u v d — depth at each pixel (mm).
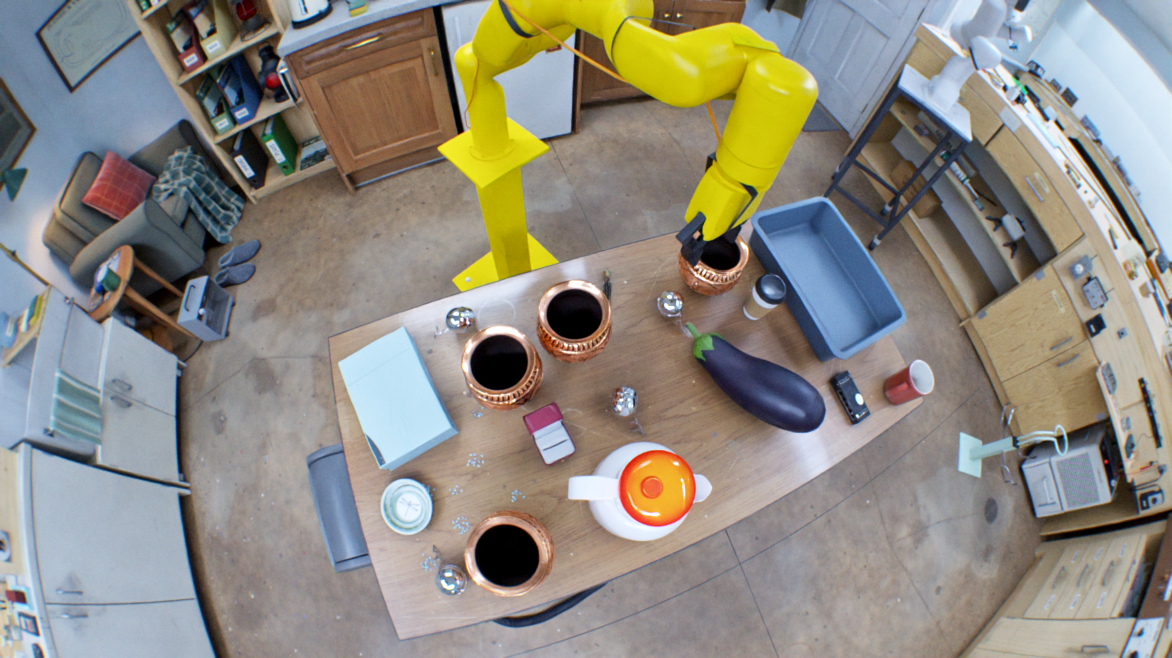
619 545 643
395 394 663
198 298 1245
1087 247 961
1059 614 753
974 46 954
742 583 1259
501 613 575
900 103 1864
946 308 1867
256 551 1092
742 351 812
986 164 1646
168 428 1089
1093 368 1012
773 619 1203
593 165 1984
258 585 1035
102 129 889
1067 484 1143
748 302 809
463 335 773
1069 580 865
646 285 854
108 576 487
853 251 888
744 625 1192
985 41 911
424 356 748
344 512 819
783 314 858
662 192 1947
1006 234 1515
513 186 1126
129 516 704
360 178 1797
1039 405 1349
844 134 2400
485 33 484
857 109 2248
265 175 1722
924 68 1463
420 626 545
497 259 1465
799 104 318
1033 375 1374
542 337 686
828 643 1157
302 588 1074
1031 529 1343
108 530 576
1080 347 1078
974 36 917
